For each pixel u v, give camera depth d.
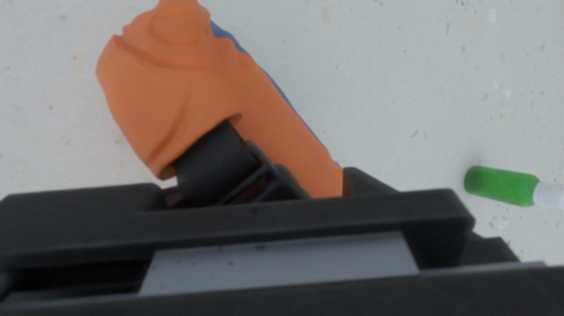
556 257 0.459
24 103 0.169
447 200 0.052
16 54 0.164
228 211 0.053
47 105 0.173
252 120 0.115
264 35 0.221
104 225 0.052
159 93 0.082
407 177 0.302
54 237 0.051
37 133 0.173
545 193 0.276
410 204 0.051
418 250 0.053
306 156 0.134
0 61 0.162
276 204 0.054
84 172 0.185
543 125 0.393
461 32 0.306
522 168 0.387
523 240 0.412
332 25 0.243
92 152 0.186
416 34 0.281
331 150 0.260
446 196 0.052
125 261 0.056
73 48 0.174
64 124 0.178
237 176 0.078
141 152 0.082
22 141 0.171
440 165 0.321
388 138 0.285
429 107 0.302
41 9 0.166
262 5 0.217
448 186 0.331
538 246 0.432
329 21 0.241
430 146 0.310
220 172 0.076
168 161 0.081
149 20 0.098
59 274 0.057
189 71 0.080
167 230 0.050
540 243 0.433
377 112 0.275
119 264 0.056
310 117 0.246
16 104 0.167
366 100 0.268
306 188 0.129
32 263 0.050
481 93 0.332
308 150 0.137
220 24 0.207
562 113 0.409
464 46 0.311
